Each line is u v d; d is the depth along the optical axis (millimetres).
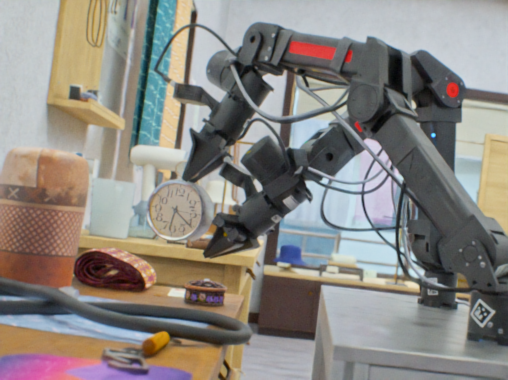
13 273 1078
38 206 1078
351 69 1038
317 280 5671
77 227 1130
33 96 1757
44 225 1083
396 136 982
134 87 2870
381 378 741
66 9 1873
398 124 982
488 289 867
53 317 881
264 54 1137
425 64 1208
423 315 1105
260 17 6296
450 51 6460
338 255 5760
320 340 1387
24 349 700
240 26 6277
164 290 1326
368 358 739
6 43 1554
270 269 5846
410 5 6429
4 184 1086
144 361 674
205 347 823
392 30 6410
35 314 889
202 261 1915
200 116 5139
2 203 1086
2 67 1549
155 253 1868
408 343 800
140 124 2473
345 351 738
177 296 1258
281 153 1125
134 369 642
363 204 1320
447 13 6462
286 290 5644
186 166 1159
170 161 2109
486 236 885
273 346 5247
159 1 2395
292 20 6323
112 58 2470
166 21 2523
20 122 1692
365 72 1002
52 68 1857
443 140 1247
